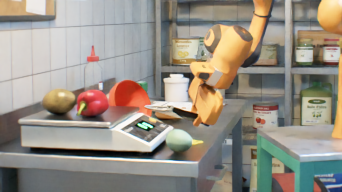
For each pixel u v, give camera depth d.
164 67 3.606
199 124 1.951
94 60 2.343
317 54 3.716
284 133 1.791
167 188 1.667
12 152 1.674
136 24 3.307
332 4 1.634
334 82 3.922
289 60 3.486
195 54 3.637
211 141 1.842
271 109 3.765
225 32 1.908
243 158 4.048
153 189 1.673
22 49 1.990
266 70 3.512
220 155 2.076
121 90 2.081
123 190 1.687
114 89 2.009
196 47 3.642
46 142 1.680
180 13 4.055
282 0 3.897
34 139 1.685
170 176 1.663
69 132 1.669
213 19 4.023
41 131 1.680
